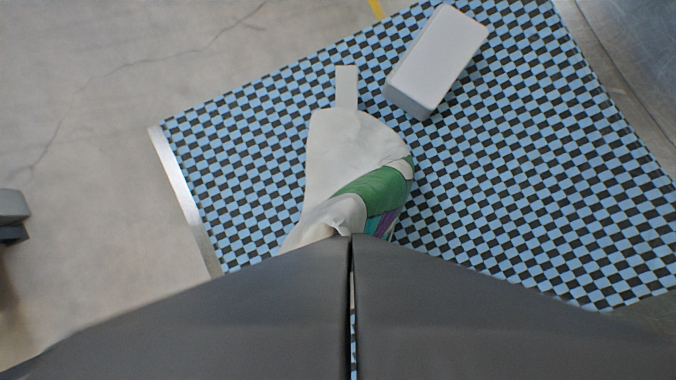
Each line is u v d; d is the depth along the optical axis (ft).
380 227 0.519
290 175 1.153
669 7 1.006
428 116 1.116
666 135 1.135
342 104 0.945
